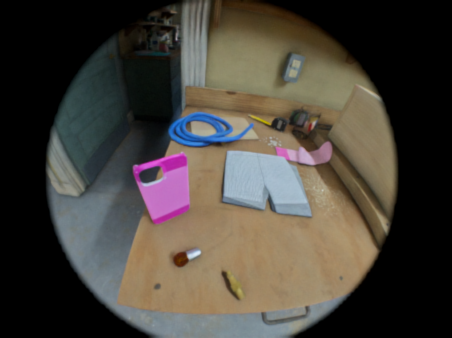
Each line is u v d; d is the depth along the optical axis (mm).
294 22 490
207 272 242
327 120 749
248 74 649
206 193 356
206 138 460
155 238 269
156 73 1810
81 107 1095
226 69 635
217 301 213
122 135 1824
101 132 1418
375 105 369
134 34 1755
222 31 533
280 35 537
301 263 267
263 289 232
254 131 599
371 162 393
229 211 330
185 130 492
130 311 750
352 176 416
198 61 597
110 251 977
